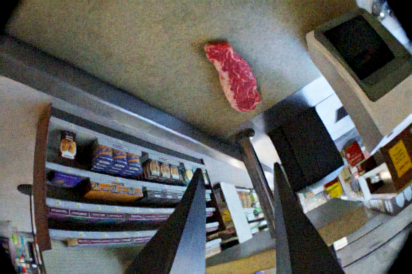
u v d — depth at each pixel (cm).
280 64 24.3
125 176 165.6
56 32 12.0
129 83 20.3
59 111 121.5
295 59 24.1
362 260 376.8
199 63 20.9
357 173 100.1
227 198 382.4
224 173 357.1
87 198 140.0
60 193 120.6
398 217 450.4
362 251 443.1
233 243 369.3
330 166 33.1
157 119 24.1
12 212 258.6
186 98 25.3
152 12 14.3
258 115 34.2
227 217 373.5
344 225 16.2
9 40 9.2
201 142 31.2
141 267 7.1
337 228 16.6
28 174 174.0
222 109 29.6
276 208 10.1
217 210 239.2
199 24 16.7
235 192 427.6
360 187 653.4
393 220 469.7
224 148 38.2
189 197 10.1
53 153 130.0
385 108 12.6
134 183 155.3
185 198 10.0
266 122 37.3
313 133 36.5
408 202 460.6
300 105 35.5
